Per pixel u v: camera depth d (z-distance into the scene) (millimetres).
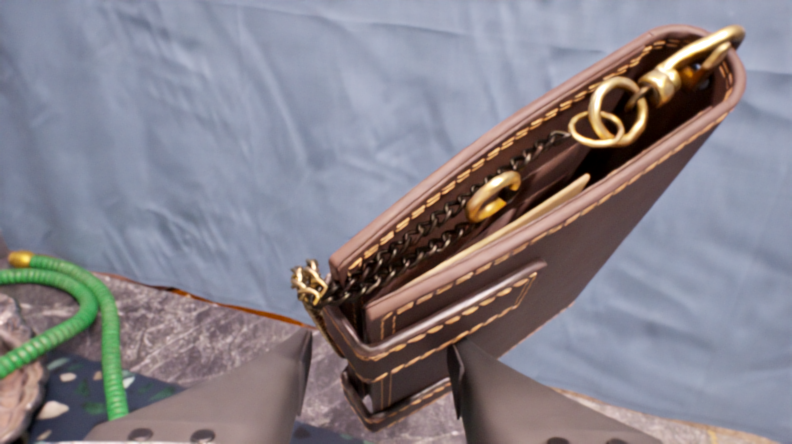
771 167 417
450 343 182
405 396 241
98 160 612
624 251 483
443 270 142
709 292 475
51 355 587
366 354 151
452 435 525
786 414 513
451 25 437
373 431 261
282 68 497
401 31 454
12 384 540
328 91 489
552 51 423
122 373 571
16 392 528
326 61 477
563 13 408
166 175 595
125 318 633
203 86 530
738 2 374
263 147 545
